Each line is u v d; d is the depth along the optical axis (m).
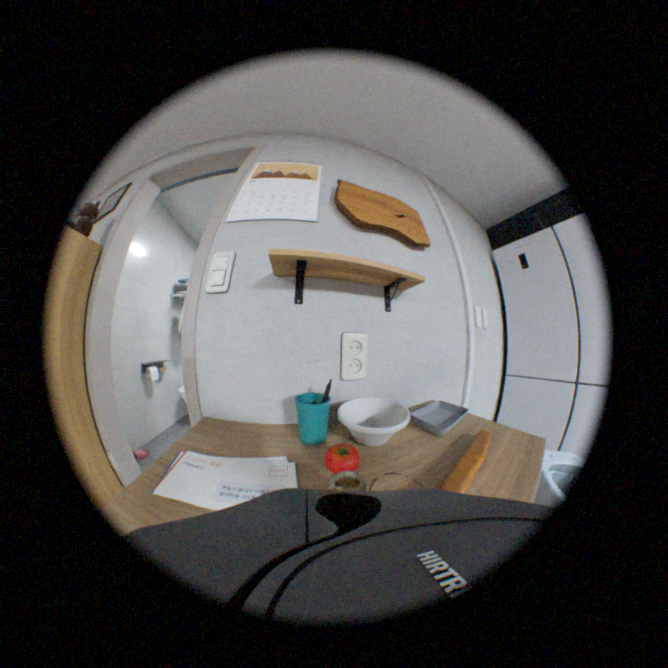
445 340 0.475
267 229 0.343
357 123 0.296
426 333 0.449
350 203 0.361
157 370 0.803
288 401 0.347
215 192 0.698
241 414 0.317
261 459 0.194
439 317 0.470
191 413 0.277
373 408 0.346
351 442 0.269
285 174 0.350
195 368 0.292
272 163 0.338
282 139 0.349
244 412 0.320
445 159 0.363
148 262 0.621
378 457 0.212
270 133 0.331
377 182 0.448
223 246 0.314
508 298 0.622
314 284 0.369
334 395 0.372
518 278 0.495
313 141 0.388
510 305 0.610
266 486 0.136
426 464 0.164
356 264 0.293
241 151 0.315
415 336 0.436
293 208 0.354
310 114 0.244
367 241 0.410
